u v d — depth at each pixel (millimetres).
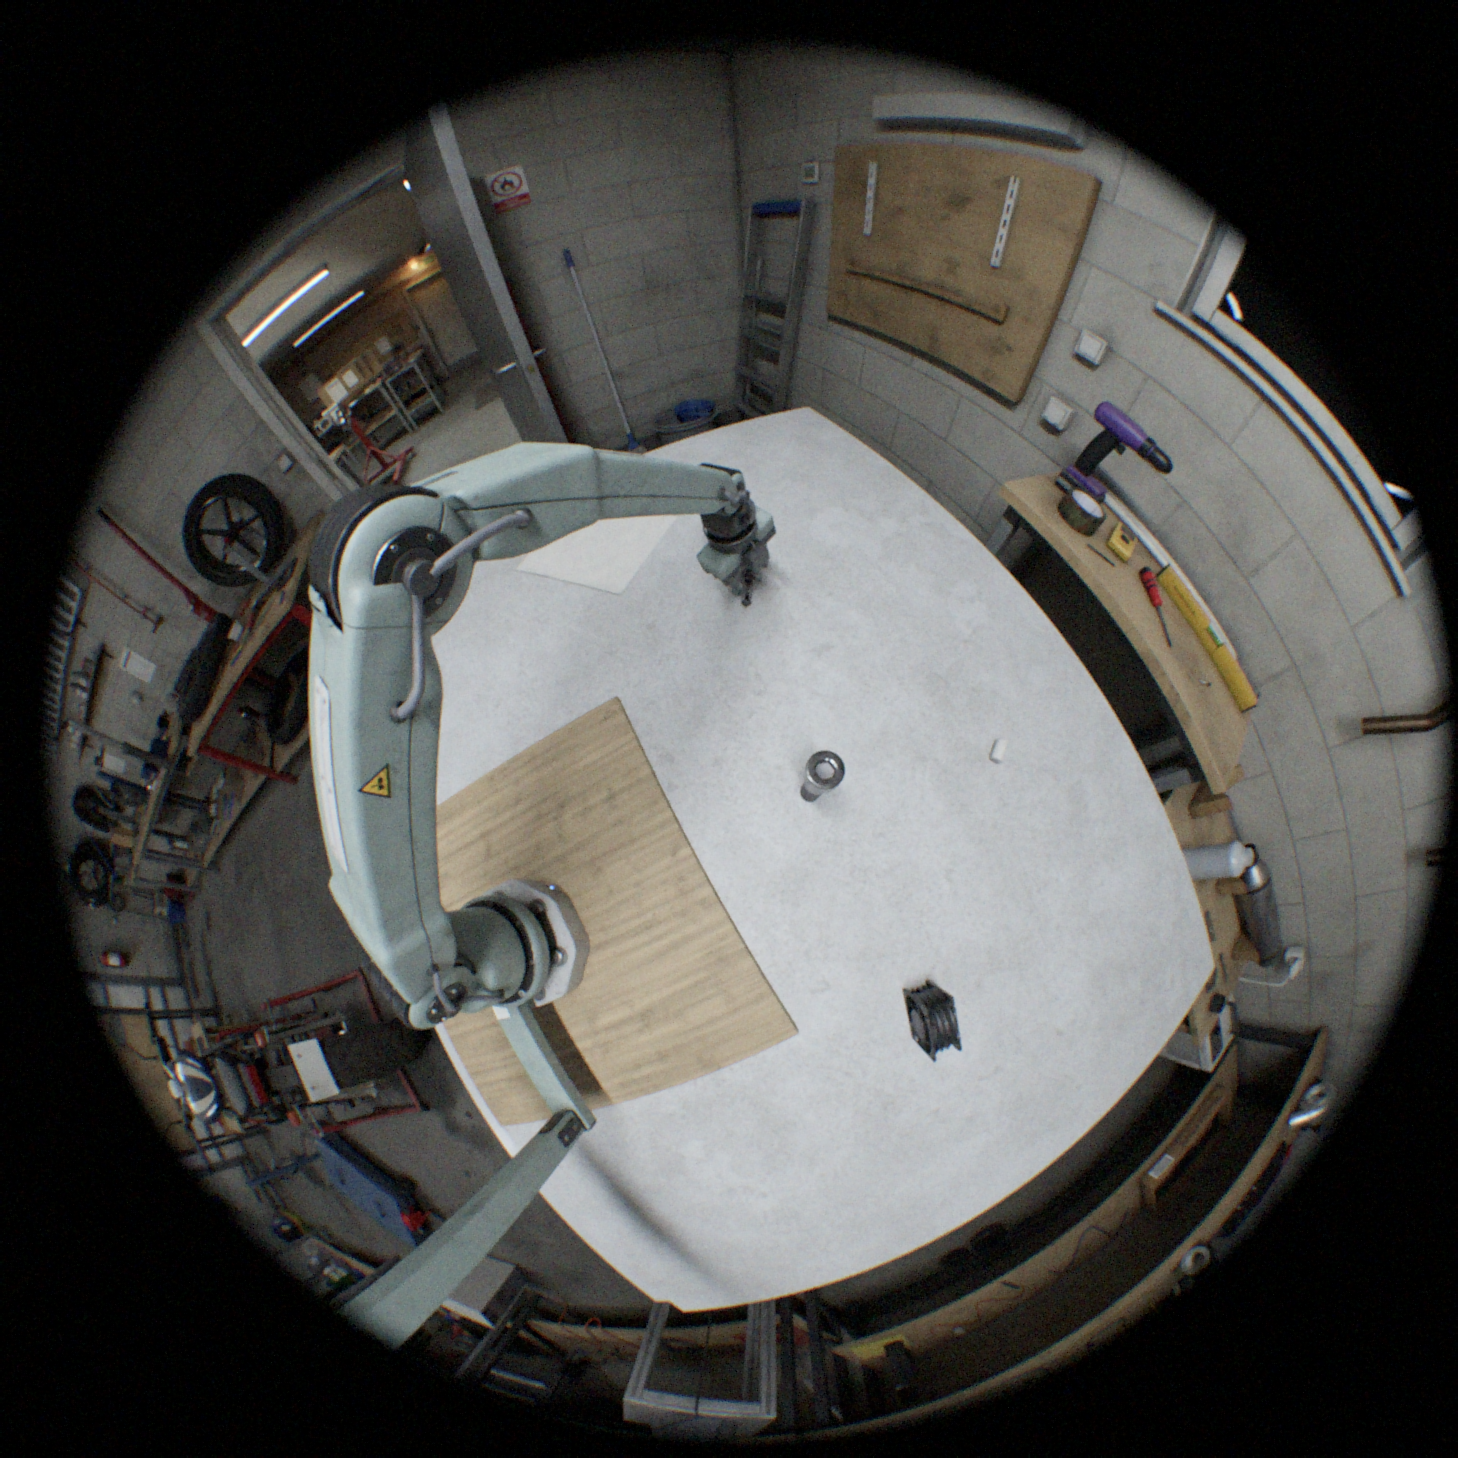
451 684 586
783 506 674
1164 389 298
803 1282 222
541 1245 606
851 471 711
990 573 614
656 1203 306
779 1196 311
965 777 500
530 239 535
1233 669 413
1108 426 403
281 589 785
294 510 842
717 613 597
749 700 548
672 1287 217
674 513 281
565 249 653
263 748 1264
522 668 585
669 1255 256
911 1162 318
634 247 766
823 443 751
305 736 1258
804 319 1076
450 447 2366
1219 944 462
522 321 862
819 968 433
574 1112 290
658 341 1299
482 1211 106
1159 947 377
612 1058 386
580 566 648
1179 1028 472
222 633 672
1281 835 380
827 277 809
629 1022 404
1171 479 432
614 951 434
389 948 157
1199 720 423
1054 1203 548
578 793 501
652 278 954
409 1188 582
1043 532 587
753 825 494
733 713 543
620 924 446
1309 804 282
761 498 684
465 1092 911
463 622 630
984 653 560
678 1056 388
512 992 312
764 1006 408
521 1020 328
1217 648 440
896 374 975
